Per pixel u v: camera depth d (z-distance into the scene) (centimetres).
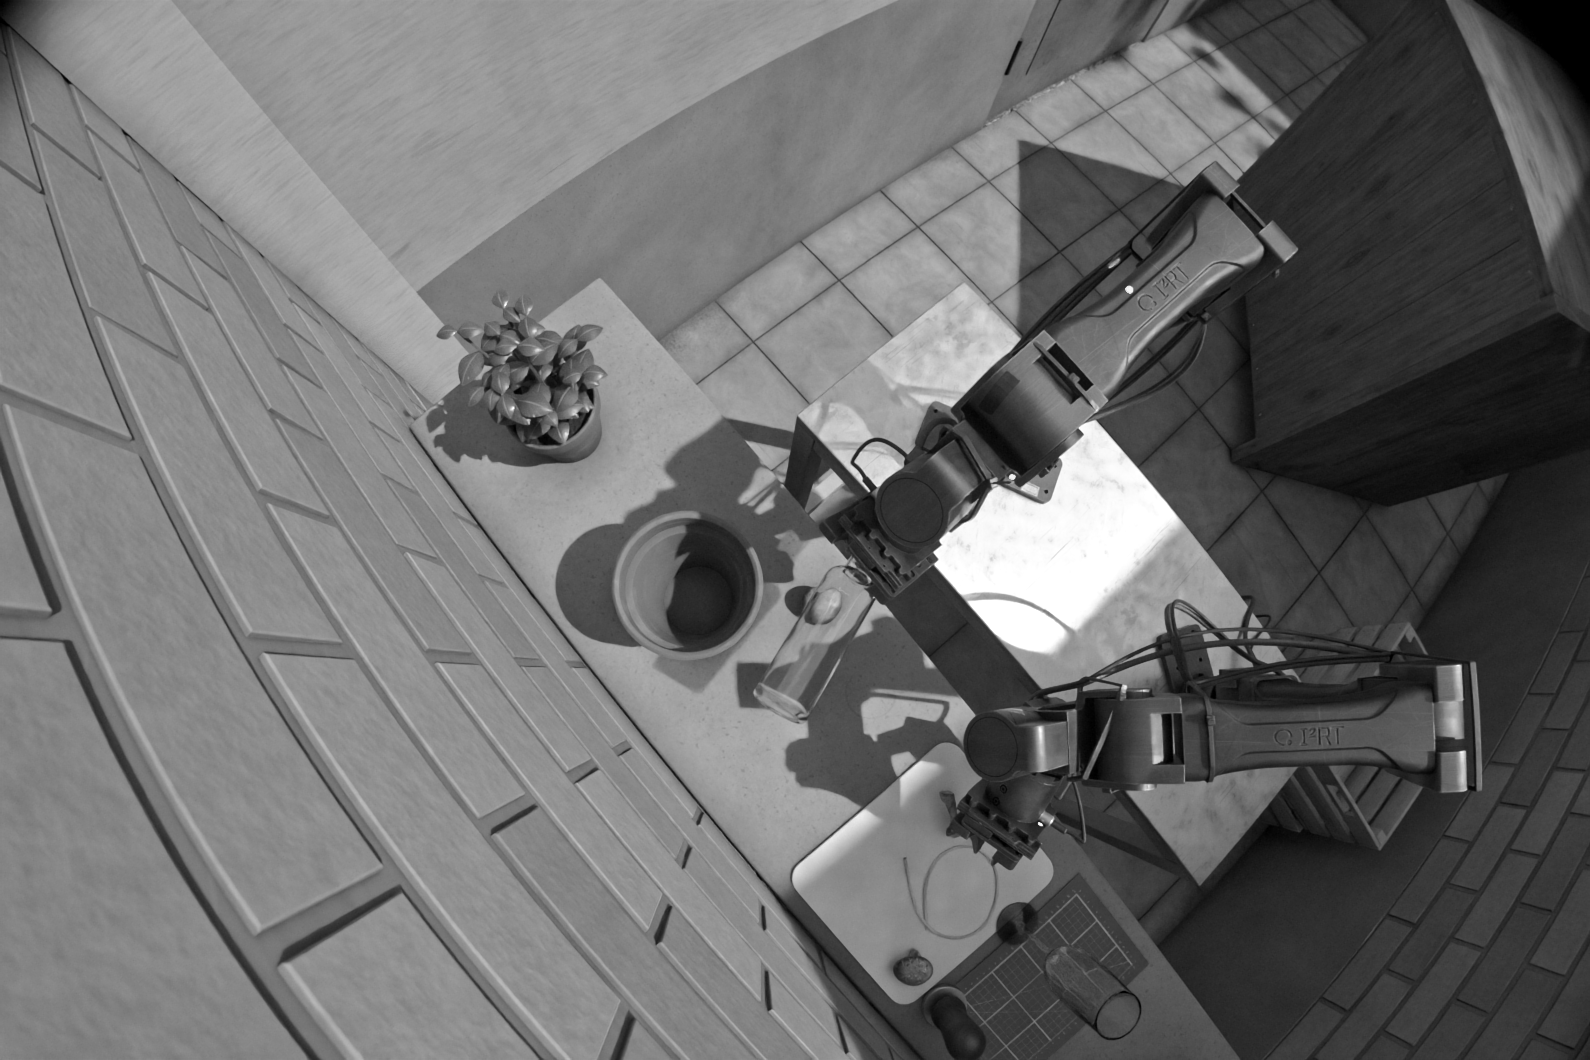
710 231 123.2
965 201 153.2
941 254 151.4
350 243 70.2
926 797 72.1
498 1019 19.5
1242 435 149.1
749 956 47.3
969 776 72.4
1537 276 64.1
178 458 23.9
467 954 21.0
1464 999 69.4
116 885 10.9
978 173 154.1
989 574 76.0
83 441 18.2
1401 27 80.2
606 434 75.6
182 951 11.4
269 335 47.0
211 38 38.9
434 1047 16.1
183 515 22.2
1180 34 163.0
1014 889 71.3
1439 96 76.0
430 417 75.4
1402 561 147.5
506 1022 19.7
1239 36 164.4
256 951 13.5
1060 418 38.0
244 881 14.4
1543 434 90.9
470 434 75.3
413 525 50.9
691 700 73.0
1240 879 133.6
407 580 41.2
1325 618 145.3
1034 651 75.3
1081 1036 70.2
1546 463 137.3
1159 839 74.8
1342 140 103.2
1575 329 62.6
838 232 151.3
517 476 74.9
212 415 29.9
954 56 117.5
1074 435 39.0
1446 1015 70.0
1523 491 140.1
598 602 73.8
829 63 98.6
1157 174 156.2
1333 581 146.3
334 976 14.9
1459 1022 67.3
